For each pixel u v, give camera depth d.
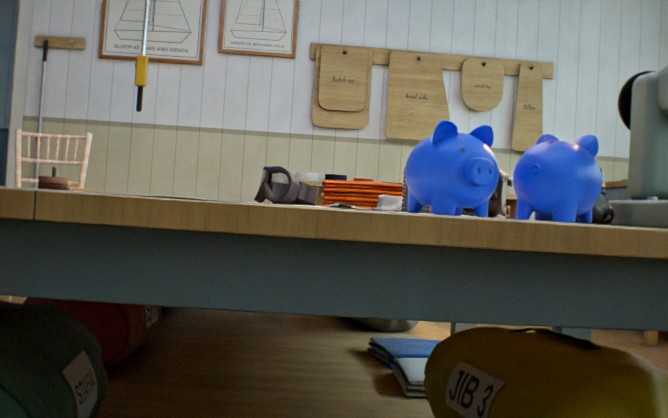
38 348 1.387
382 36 6.100
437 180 1.353
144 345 2.891
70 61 5.936
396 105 6.050
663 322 1.069
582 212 1.423
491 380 1.589
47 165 5.922
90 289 1.016
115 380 2.307
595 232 1.024
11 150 5.892
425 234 1.008
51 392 1.276
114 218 0.981
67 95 5.934
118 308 2.286
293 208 0.997
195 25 5.987
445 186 1.351
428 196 1.375
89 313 2.277
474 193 1.359
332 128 6.071
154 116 5.979
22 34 5.901
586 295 1.061
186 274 1.025
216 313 3.856
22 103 5.899
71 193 0.979
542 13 6.189
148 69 5.977
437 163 1.353
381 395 2.355
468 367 1.694
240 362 2.710
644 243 1.028
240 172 6.022
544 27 6.189
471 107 6.088
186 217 0.988
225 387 2.327
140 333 2.451
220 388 2.309
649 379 1.353
